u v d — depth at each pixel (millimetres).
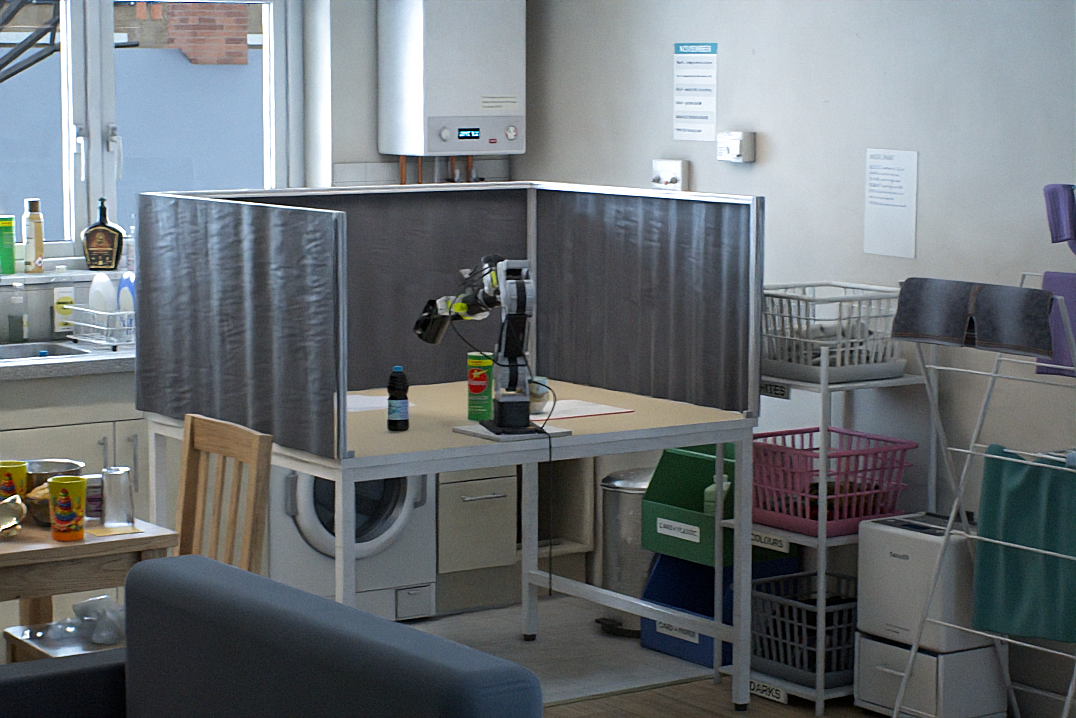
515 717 3973
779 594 7469
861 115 7184
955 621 6583
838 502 6856
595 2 8188
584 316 7469
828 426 7298
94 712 4887
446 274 7481
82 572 5334
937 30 6912
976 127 6814
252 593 4554
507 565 8225
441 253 7463
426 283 7442
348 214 7272
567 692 7087
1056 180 6588
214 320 6541
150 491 6965
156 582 4757
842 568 7376
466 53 8169
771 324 7130
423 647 4136
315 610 4414
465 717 3928
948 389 6967
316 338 6095
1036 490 6326
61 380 7171
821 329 6955
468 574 8116
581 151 8303
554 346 7608
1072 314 6411
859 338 7007
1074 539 6228
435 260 7450
